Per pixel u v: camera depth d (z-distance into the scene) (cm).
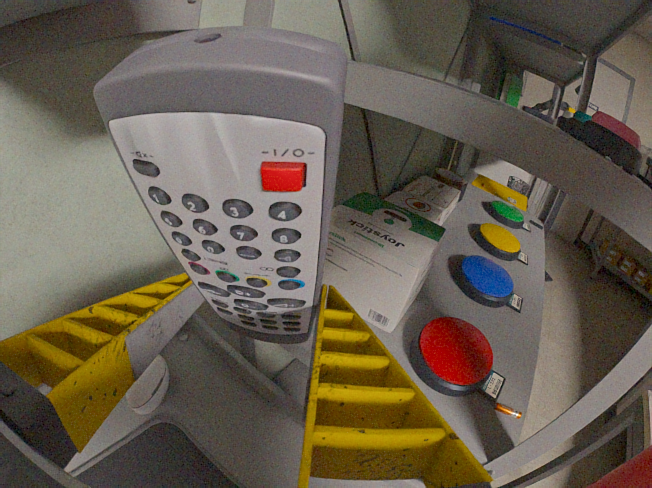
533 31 62.3
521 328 43.9
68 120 15.1
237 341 48.4
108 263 23.6
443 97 16.4
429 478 5.4
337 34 33.1
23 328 16.7
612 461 68.2
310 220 7.3
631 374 12.2
